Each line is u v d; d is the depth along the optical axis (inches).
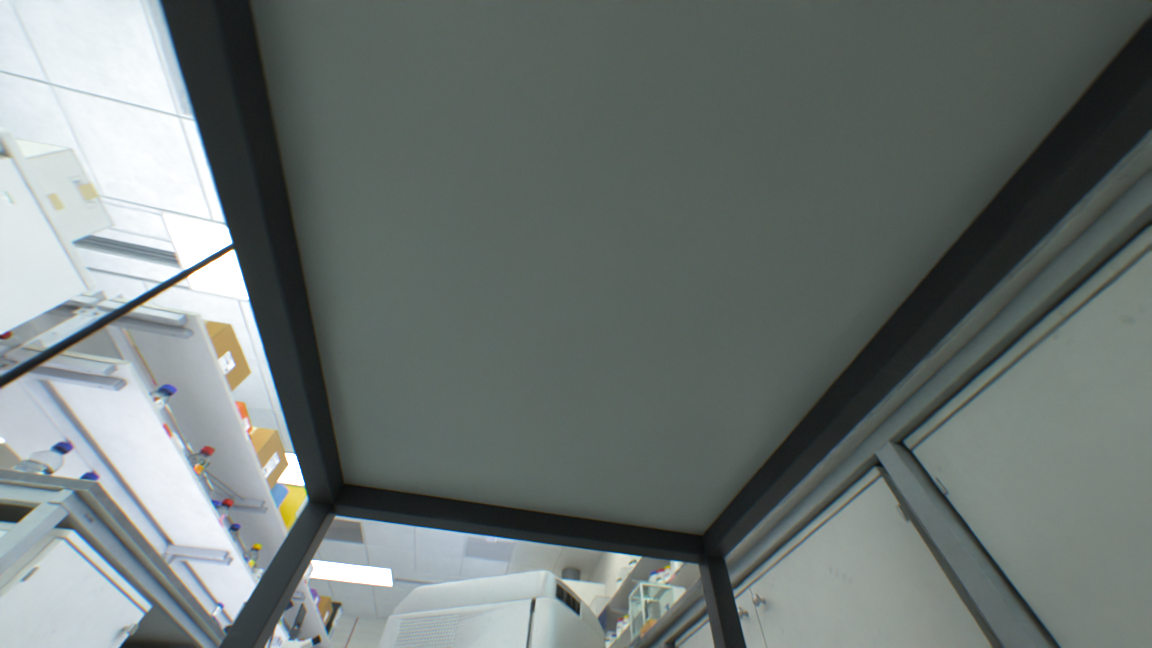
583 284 17.10
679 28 11.86
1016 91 12.71
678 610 54.16
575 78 12.64
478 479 25.83
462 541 192.42
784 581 38.80
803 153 13.88
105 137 86.50
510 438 23.32
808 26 11.79
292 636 112.18
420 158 14.13
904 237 15.66
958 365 26.50
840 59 12.26
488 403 21.58
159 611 56.72
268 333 17.03
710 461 24.39
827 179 14.39
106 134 86.13
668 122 13.35
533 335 18.78
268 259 14.94
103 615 43.53
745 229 15.55
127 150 88.02
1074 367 21.54
